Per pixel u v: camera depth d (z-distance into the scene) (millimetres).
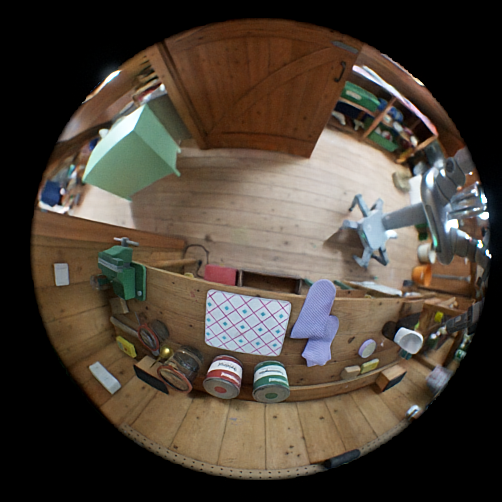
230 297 387
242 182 1297
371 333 382
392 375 285
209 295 387
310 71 341
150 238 772
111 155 541
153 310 389
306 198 1289
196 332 387
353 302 388
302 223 1281
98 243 372
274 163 1303
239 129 1015
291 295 401
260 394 265
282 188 1293
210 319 385
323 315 375
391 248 1269
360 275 1262
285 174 1301
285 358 382
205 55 219
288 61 296
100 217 1304
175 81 377
